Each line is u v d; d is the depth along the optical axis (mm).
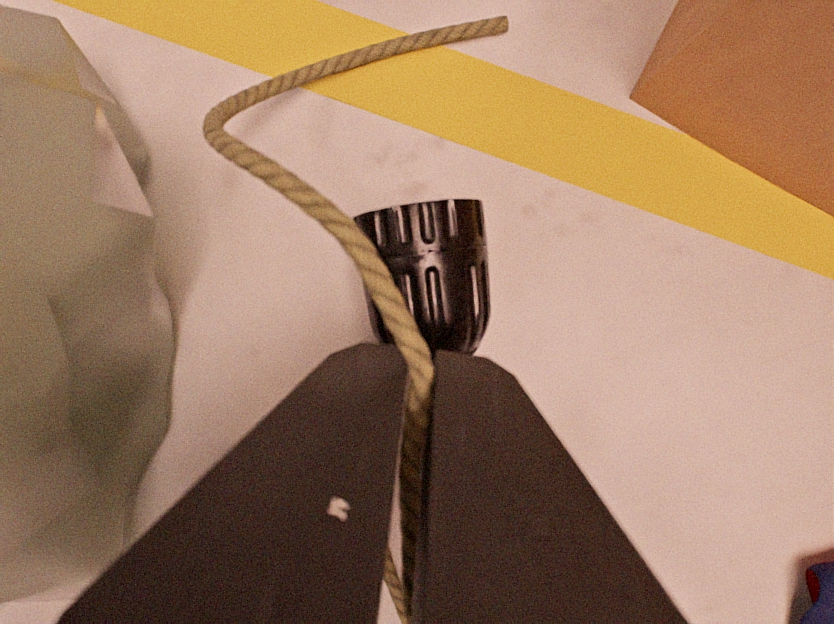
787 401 170
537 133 166
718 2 128
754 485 171
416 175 166
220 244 165
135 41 163
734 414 170
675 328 169
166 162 164
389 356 99
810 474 171
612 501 170
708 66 135
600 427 169
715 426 170
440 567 63
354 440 80
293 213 165
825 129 133
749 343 169
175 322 165
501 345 168
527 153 166
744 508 171
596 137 166
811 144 141
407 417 100
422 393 96
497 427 85
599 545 68
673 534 171
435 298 132
